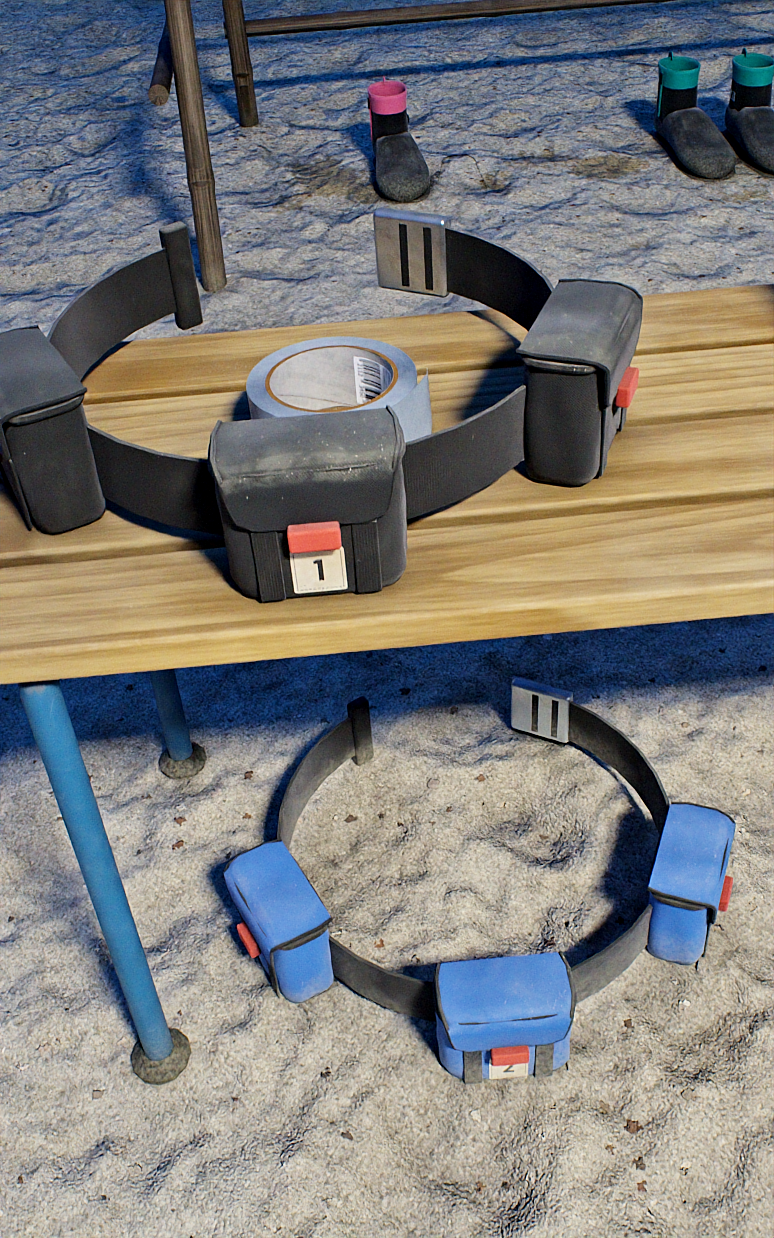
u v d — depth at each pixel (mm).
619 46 2886
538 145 2439
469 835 1136
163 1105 953
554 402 722
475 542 727
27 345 752
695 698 1253
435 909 1076
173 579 717
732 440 793
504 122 2548
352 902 1087
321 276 2048
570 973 915
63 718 730
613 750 1153
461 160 2402
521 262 862
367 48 2992
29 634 687
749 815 1134
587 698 1260
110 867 819
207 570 722
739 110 2336
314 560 675
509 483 771
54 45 3171
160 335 1922
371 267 2062
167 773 1208
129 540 749
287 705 1280
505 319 936
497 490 766
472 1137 918
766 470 765
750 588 685
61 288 2072
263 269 2078
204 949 1057
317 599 696
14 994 1036
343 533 665
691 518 732
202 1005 1015
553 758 1200
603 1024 983
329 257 2102
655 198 2209
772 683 1262
